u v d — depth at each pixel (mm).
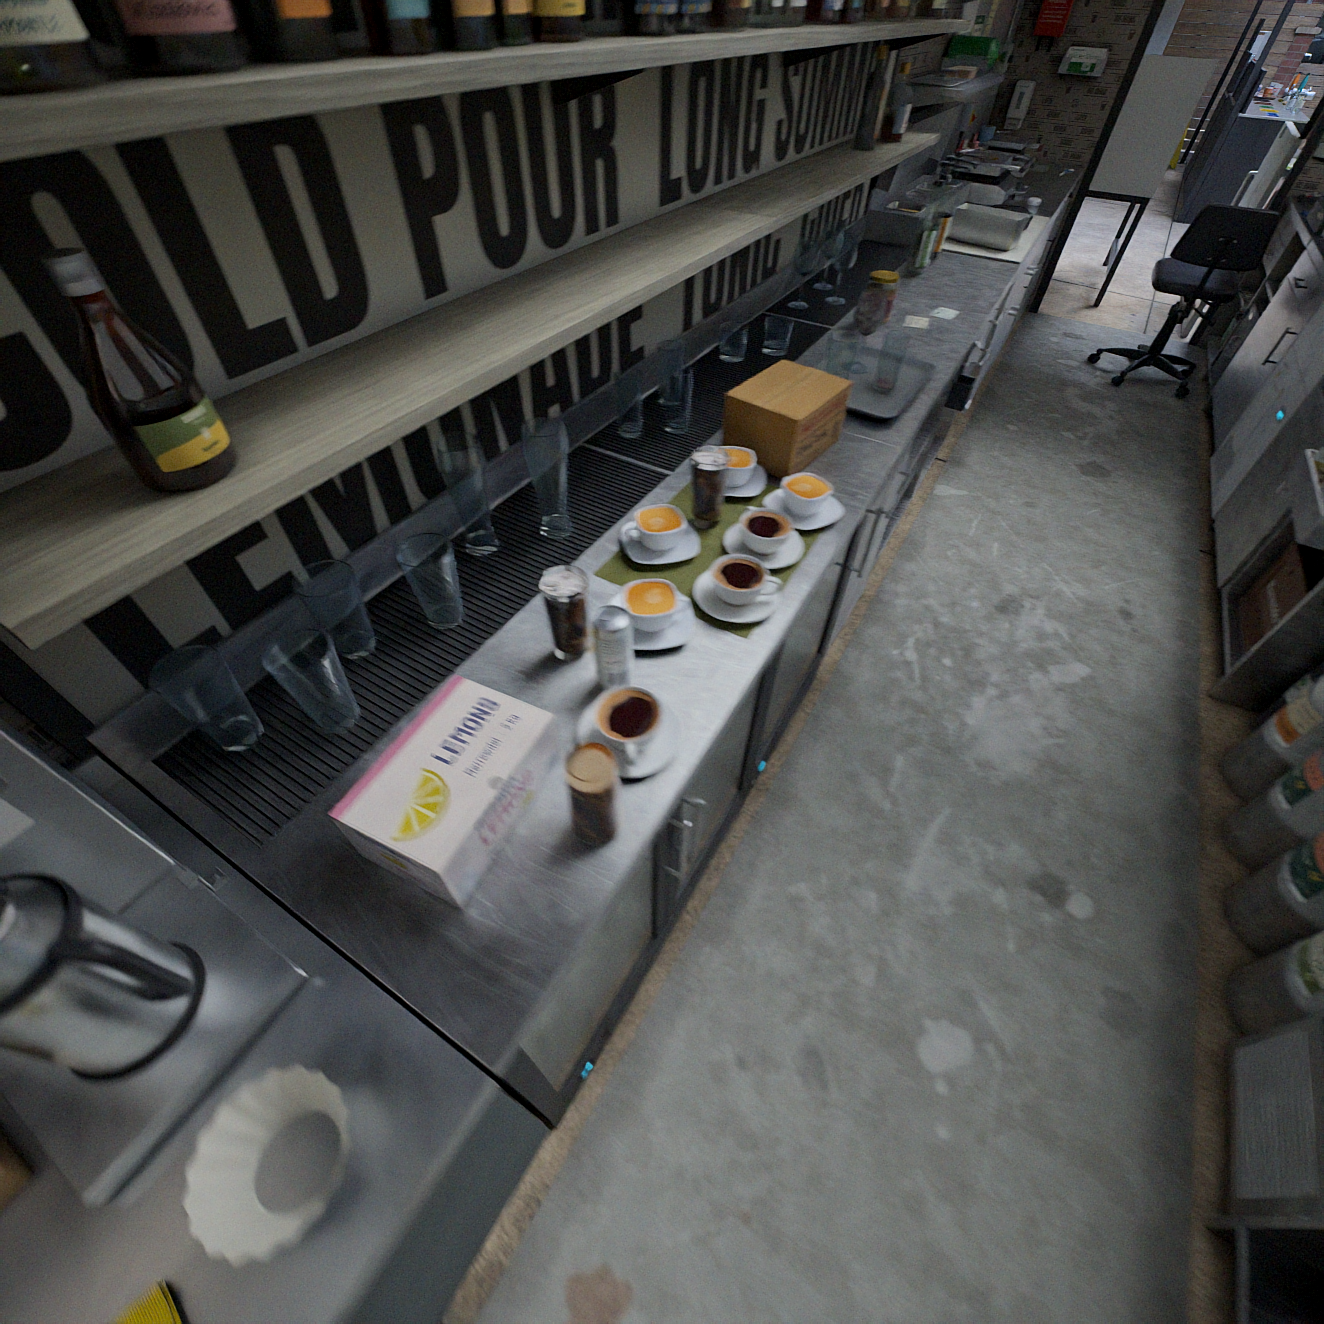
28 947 484
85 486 661
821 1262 1184
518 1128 993
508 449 1317
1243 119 6055
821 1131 1324
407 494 1137
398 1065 646
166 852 778
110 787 859
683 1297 1149
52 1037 520
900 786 1901
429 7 833
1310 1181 1081
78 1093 595
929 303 2222
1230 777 1914
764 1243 1202
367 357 890
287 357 858
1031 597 2496
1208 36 8560
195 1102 620
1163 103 3976
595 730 928
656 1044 1431
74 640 767
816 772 1931
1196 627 2393
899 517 2659
